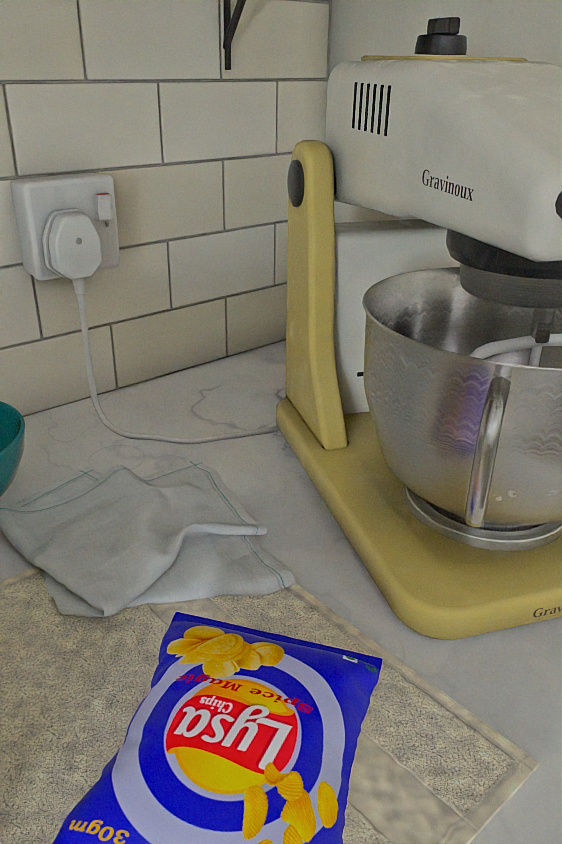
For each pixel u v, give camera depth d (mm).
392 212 506
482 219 386
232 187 782
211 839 293
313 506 586
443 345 577
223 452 663
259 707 344
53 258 626
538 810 351
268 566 497
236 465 643
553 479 416
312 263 583
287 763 321
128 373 781
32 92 611
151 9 652
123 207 705
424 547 483
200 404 754
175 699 349
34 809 343
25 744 375
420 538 492
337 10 780
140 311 762
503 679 425
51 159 642
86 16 617
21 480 615
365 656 407
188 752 322
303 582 501
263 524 562
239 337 869
